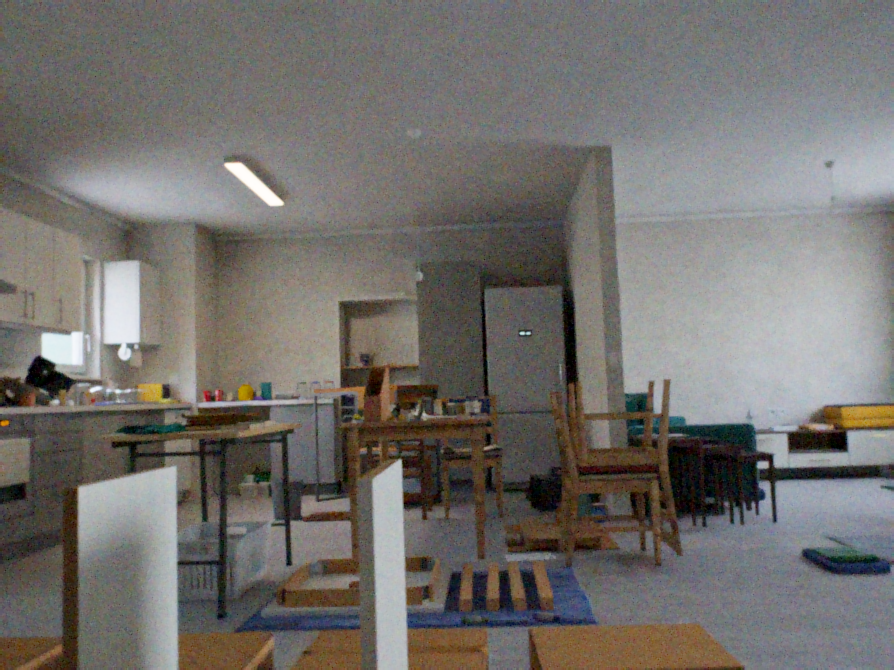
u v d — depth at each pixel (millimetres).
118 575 966
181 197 6692
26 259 5370
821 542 4473
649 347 7945
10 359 5693
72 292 5954
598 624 3032
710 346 7913
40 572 4386
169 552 1121
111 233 7340
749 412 7832
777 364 7862
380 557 895
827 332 7860
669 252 8009
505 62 4204
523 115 5010
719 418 7852
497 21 3740
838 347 7842
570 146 5672
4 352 5625
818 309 7882
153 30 3712
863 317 7852
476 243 8126
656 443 5157
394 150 5625
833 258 7913
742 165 6309
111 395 6825
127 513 997
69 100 4516
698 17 3770
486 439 7963
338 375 7753
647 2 3607
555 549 4508
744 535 4765
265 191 6395
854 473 7728
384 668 893
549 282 8052
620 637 1884
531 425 7257
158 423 6752
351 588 3348
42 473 4975
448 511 5792
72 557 876
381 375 4715
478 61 4180
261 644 1927
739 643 2757
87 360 7023
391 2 3527
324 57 4067
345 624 3145
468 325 7462
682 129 5385
